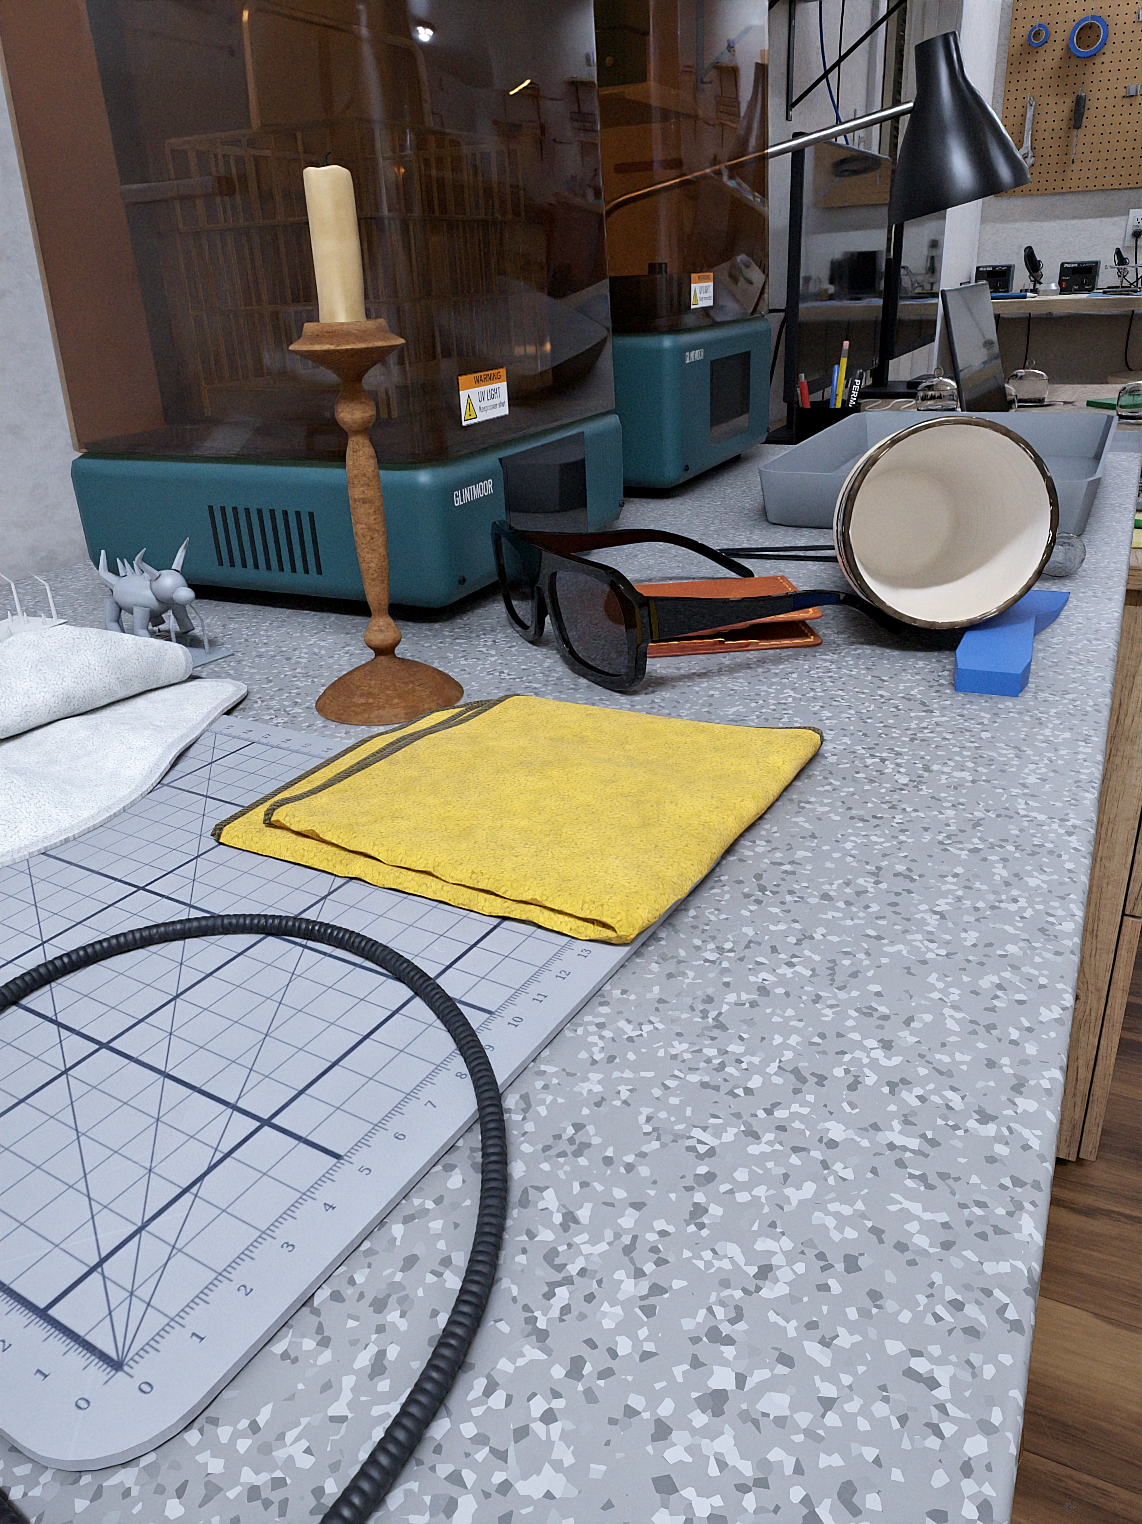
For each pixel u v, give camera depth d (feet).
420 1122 0.707
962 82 3.470
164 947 0.909
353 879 0.998
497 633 1.694
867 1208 0.639
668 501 2.580
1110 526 2.150
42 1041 0.802
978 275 12.331
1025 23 11.768
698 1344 0.563
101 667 1.379
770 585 1.713
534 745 1.196
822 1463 0.505
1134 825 3.598
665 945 0.896
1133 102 11.620
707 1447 0.514
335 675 1.548
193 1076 0.758
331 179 1.186
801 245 4.716
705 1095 0.732
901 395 7.175
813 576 1.913
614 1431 0.523
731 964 0.867
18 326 2.152
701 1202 0.649
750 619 1.403
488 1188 0.641
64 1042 0.799
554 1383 0.547
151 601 1.615
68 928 0.943
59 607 1.956
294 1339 0.577
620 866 0.934
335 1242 0.622
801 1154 0.680
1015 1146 0.678
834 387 4.424
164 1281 0.602
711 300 2.571
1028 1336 0.563
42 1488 0.511
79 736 1.305
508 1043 0.775
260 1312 0.581
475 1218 0.645
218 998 0.840
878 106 7.629
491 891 0.935
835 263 5.243
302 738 1.313
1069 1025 0.787
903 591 1.696
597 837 0.985
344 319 1.238
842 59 5.869
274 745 1.297
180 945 0.911
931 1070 0.744
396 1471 0.499
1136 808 3.574
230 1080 0.753
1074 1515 3.113
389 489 1.649
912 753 1.217
